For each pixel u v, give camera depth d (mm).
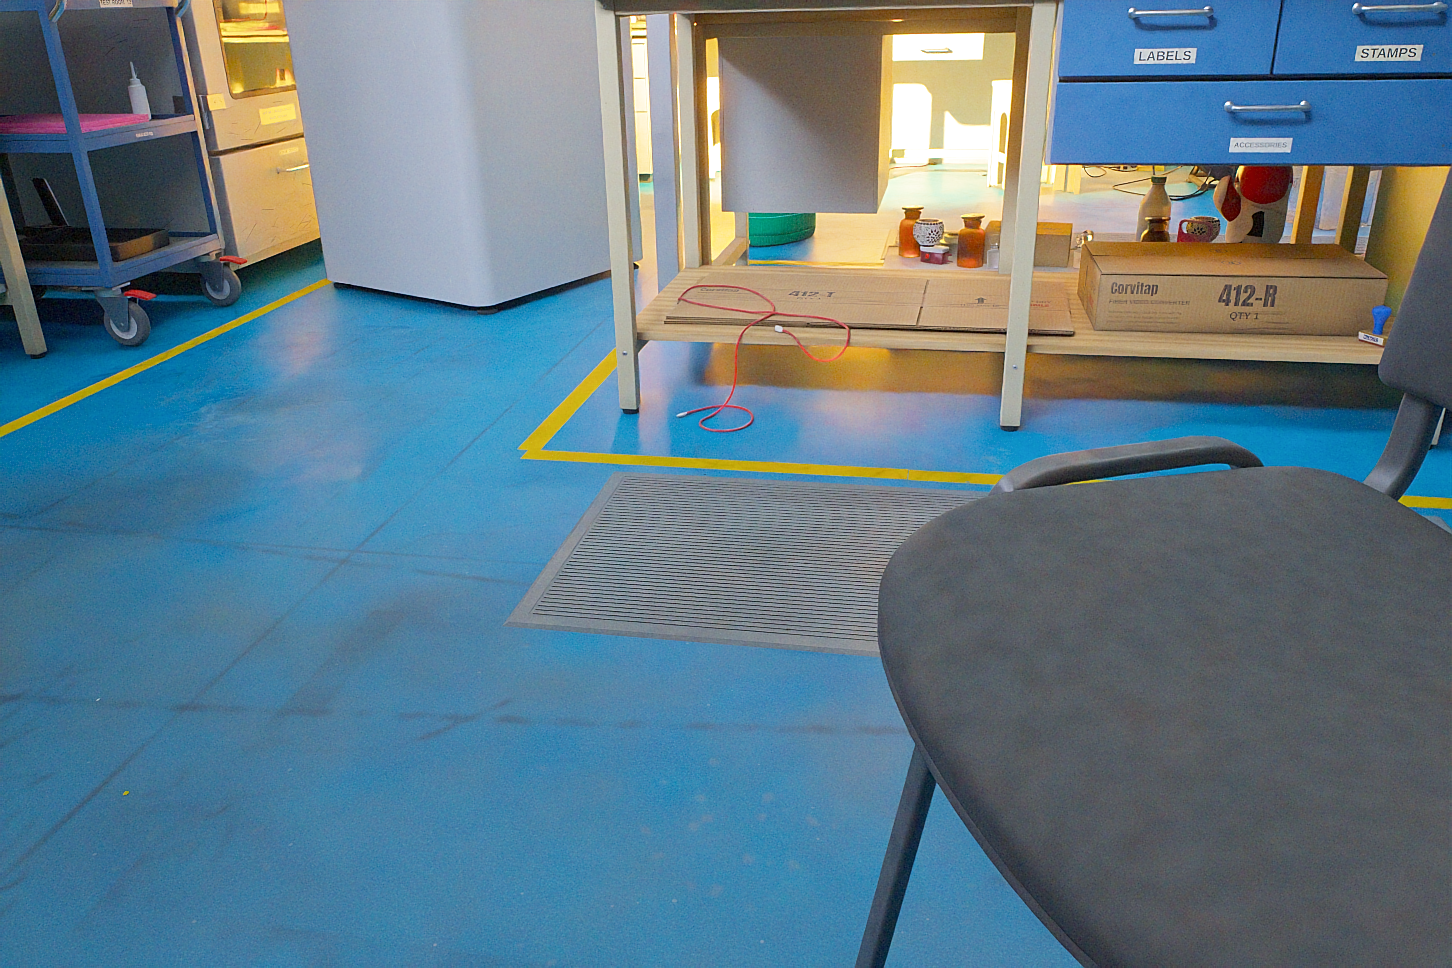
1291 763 567
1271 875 504
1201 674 646
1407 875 482
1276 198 2492
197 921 1125
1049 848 568
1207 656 660
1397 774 548
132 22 3229
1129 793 576
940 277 2806
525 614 1660
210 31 3269
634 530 1911
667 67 2796
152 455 2291
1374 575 738
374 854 1208
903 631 746
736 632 1600
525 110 3174
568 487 2095
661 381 2653
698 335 2395
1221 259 2374
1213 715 612
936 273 2846
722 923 1107
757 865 1179
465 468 2190
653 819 1249
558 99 3269
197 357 2919
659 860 1189
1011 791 606
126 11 3219
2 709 1473
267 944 1096
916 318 2404
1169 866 529
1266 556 755
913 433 2307
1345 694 617
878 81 2899
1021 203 2124
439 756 1361
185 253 3199
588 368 2758
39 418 2512
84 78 3323
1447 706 601
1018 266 2170
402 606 1699
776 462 2181
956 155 5374
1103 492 826
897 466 2151
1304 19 1903
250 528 1963
